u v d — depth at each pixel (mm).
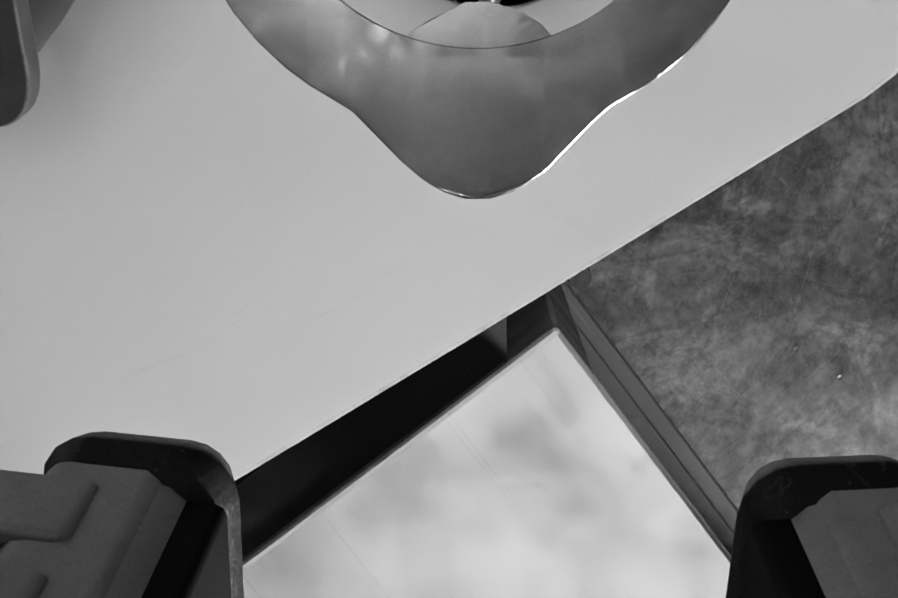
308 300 633
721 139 621
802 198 1376
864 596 104
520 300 630
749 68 619
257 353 636
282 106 627
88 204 633
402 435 1255
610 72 289
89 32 627
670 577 679
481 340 1246
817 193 1375
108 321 637
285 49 291
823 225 1377
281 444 639
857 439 1392
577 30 289
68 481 113
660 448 1248
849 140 1370
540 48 289
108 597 103
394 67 291
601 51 289
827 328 1385
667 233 1383
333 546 684
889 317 1382
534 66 290
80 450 117
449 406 690
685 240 1383
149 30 626
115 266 635
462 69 290
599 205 626
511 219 627
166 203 632
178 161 630
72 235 635
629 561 679
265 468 1262
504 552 681
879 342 1384
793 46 617
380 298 632
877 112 1366
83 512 111
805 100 619
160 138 630
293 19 291
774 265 1382
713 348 1390
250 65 626
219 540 113
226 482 117
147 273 635
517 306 632
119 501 112
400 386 1252
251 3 291
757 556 113
